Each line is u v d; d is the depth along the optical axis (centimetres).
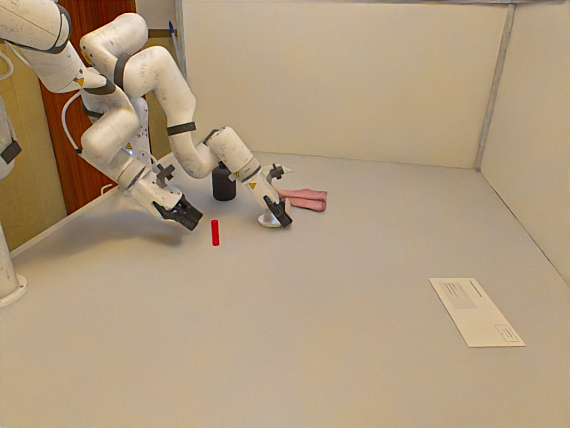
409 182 149.8
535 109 116.5
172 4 310.6
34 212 194.1
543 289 88.3
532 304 83.2
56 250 97.3
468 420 57.4
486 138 159.7
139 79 89.5
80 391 59.9
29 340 69.1
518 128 128.1
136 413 56.9
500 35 145.9
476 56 150.2
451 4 144.7
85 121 258.1
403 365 66.9
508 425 56.7
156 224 111.9
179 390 60.9
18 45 66.6
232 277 89.3
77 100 248.4
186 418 56.5
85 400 58.4
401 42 152.9
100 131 83.5
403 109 162.8
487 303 82.7
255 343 70.7
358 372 65.3
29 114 184.8
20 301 78.8
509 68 141.0
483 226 117.1
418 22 149.0
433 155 168.2
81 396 59.1
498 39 146.5
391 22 150.7
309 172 156.7
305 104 169.0
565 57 100.9
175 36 321.5
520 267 96.6
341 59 159.2
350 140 171.8
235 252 99.3
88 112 114.3
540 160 110.4
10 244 181.3
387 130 167.4
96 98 110.7
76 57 75.1
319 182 146.7
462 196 138.5
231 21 160.5
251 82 169.1
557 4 107.5
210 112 177.7
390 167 165.7
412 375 65.0
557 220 97.9
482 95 155.3
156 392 60.4
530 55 123.4
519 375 65.3
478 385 63.3
